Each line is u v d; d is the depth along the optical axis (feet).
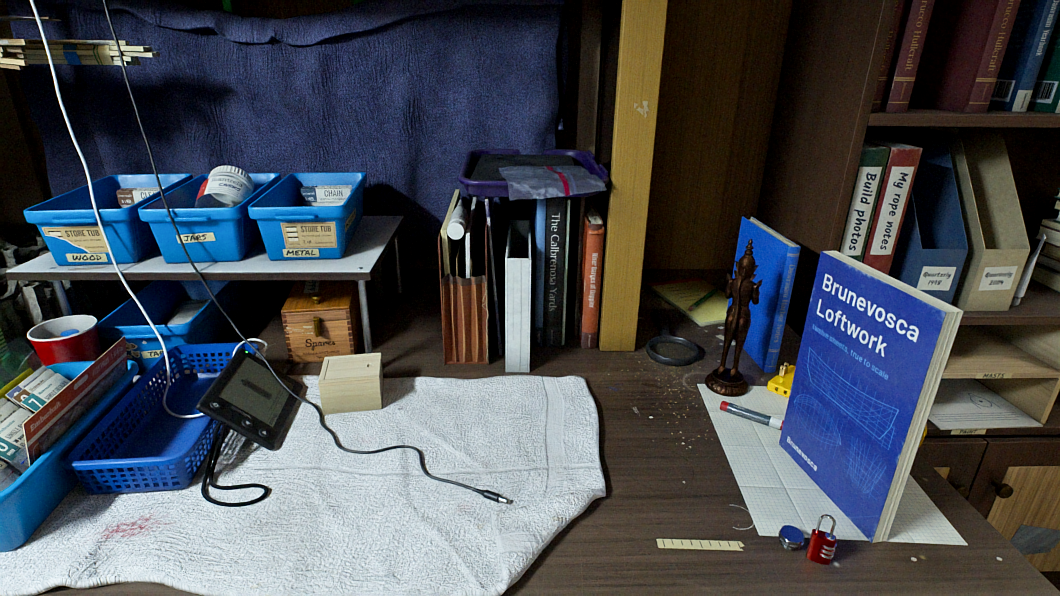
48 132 3.457
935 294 3.484
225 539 1.910
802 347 2.245
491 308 3.610
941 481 2.244
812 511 2.084
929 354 1.681
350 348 3.035
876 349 1.877
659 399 2.747
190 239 2.700
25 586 1.730
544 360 3.078
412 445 2.381
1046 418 3.827
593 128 3.899
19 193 3.943
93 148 3.558
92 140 3.537
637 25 2.542
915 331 1.724
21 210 3.988
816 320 2.155
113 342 2.817
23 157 3.853
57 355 2.535
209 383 2.782
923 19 2.895
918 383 1.726
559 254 3.009
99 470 2.174
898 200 3.228
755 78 3.894
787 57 3.741
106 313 3.296
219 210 2.638
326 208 2.687
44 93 3.392
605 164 3.747
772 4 3.722
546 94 3.408
